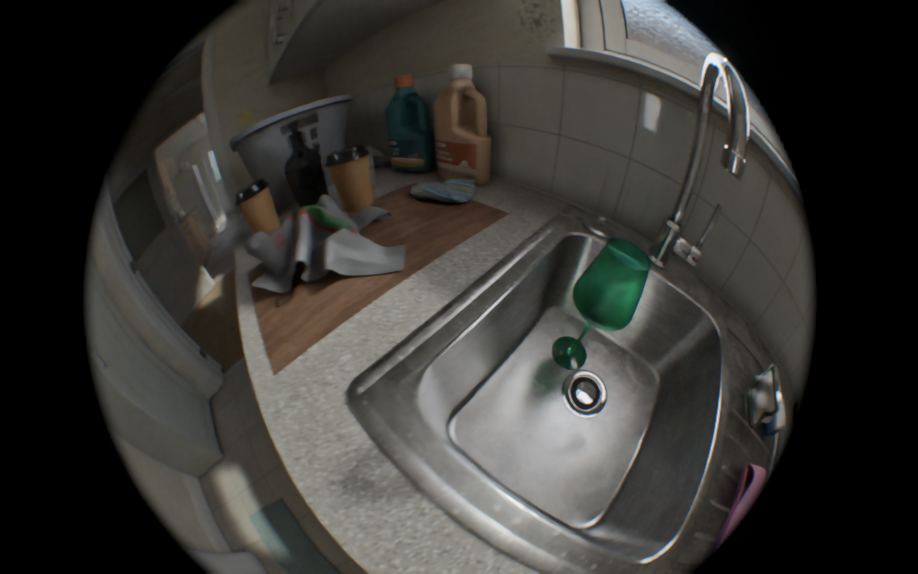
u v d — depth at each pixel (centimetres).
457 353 23.2
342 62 55.6
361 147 35.0
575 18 15.0
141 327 38.2
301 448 14.4
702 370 19.2
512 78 32.1
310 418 16.4
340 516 10.7
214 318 144.1
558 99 29.8
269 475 69.2
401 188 49.4
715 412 11.6
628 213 34.4
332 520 10.3
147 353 40.0
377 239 34.5
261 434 84.6
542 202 42.2
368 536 9.8
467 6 20.8
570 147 35.3
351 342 22.0
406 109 45.7
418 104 43.6
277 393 17.8
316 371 19.7
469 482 13.1
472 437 29.8
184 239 124.9
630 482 19.1
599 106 25.3
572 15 14.1
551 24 17.1
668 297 26.5
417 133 48.7
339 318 24.1
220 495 46.8
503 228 35.1
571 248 35.9
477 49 30.8
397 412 17.0
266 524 46.9
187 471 38.8
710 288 23.8
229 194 69.0
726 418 9.7
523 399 33.3
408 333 22.6
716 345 17.8
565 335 40.7
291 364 20.1
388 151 75.6
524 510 11.2
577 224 35.9
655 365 32.6
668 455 15.8
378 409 17.2
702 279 25.9
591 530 15.7
